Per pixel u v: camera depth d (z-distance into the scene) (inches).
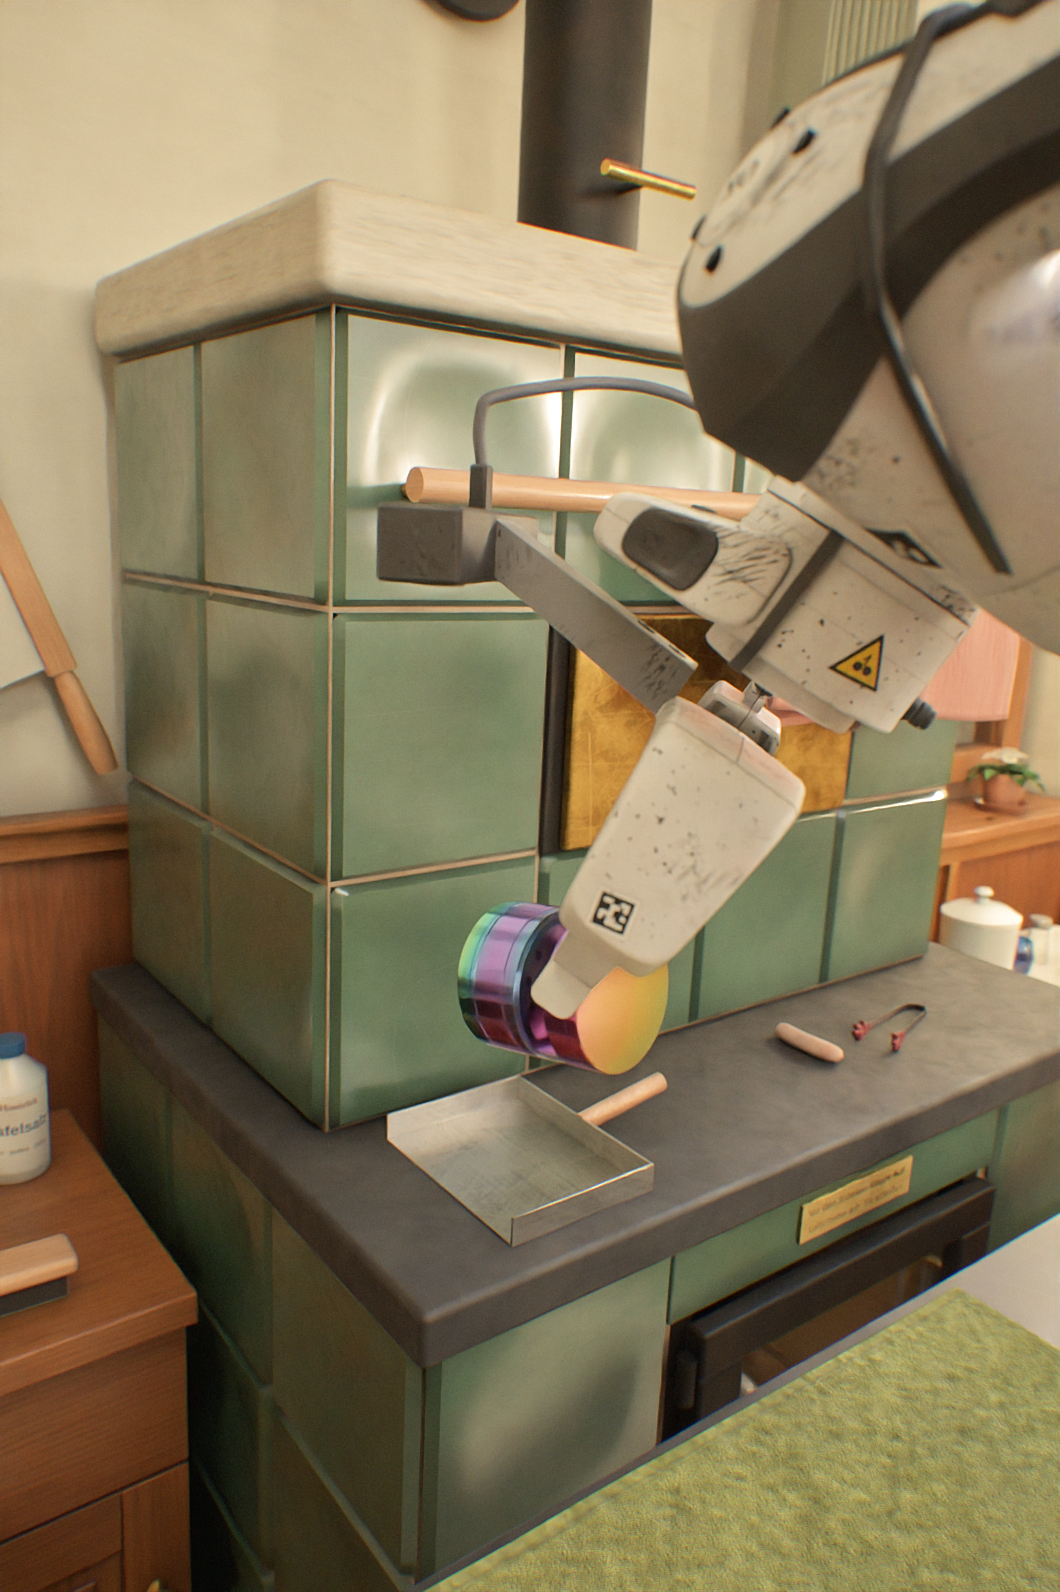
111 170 44.41
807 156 10.27
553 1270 30.61
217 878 40.90
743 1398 28.88
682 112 59.83
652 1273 33.86
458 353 33.27
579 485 31.36
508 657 36.56
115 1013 46.07
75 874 48.97
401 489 33.23
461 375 33.57
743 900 46.24
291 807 35.58
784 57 58.58
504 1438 31.80
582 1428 33.72
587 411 36.46
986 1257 35.13
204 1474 43.90
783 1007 48.15
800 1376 29.74
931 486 11.20
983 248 9.25
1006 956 70.55
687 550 15.74
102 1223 41.95
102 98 43.72
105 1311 37.34
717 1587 23.44
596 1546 24.26
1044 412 10.54
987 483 11.02
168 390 40.14
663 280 35.83
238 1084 39.43
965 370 10.26
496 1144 36.26
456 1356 29.76
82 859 49.01
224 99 46.33
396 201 30.15
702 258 11.27
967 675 43.51
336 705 33.52
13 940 47.99
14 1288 36.58
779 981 48.40
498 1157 35.51
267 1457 38.43
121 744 49.23
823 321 10.04
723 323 10.85
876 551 14.77
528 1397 32.10
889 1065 43.21
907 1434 27.73
